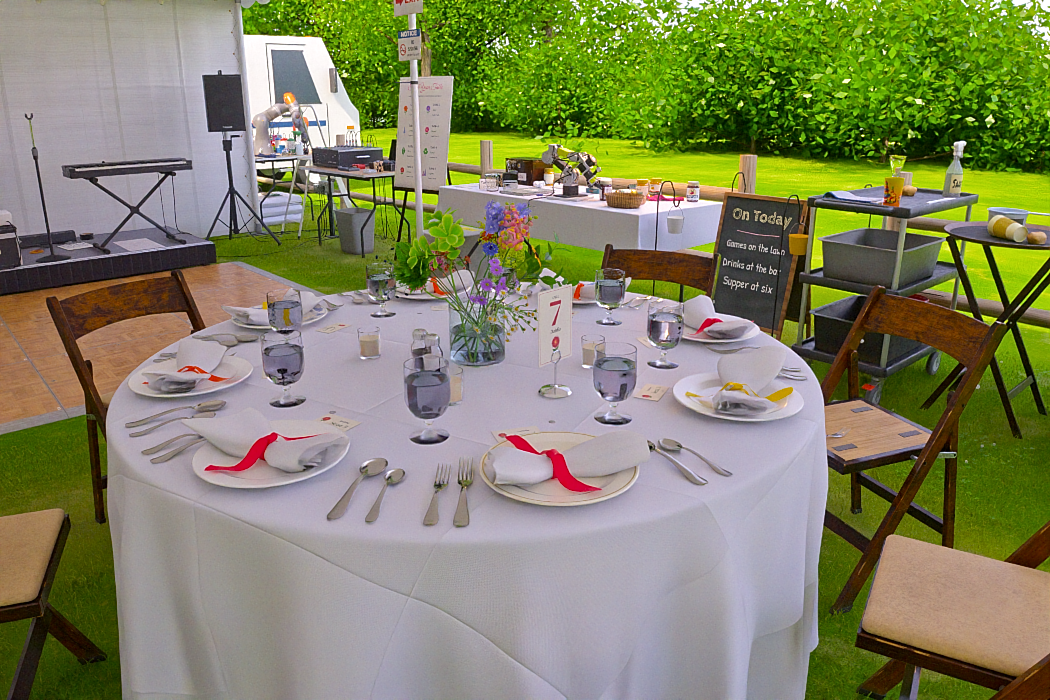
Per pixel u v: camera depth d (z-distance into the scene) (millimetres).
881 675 1710
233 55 7348
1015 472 2802
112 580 2173
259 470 1200
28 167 6413
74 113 6550
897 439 2074
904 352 3516
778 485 1248
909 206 3248
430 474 1206
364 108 36081
